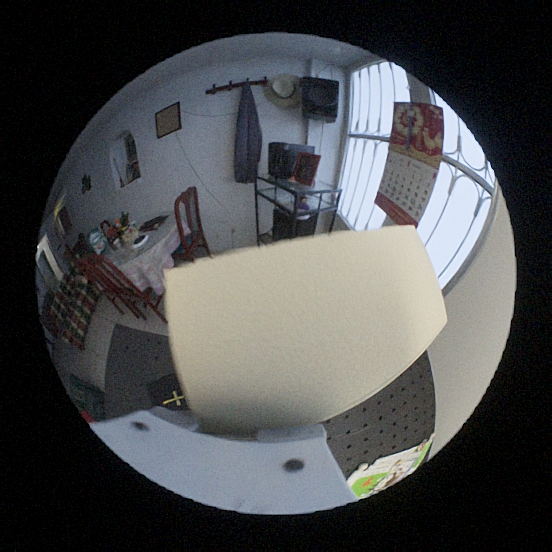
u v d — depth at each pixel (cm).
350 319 6.5
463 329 15.3
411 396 20.3
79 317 66.1
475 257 12.0
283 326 6.3
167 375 25.5
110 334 95.7
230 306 6.5
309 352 6.0
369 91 27.2
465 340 13.2
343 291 7.0
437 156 18.1
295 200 72.9
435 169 22.5
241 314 6.4
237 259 7.2
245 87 46.3
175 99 41.2
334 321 6.5
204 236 156.8
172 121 59.9
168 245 97.1
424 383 21.5
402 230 9.0
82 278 82.0
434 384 19.3
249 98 55.8
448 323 22.3
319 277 7.2
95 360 62.1
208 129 78.0
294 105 67.2
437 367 21.4
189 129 73.1
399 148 36.5
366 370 5.7
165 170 97.4
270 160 81.7
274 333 6.2
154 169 92.3
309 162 72.5
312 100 48.7
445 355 19.8
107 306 119.2
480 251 9.9
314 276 7.2
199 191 123.0
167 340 33.0
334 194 123.5
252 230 164.1
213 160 102.0
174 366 28.6
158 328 117.3
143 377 23.7
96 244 71.3
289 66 30.9
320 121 74.7
